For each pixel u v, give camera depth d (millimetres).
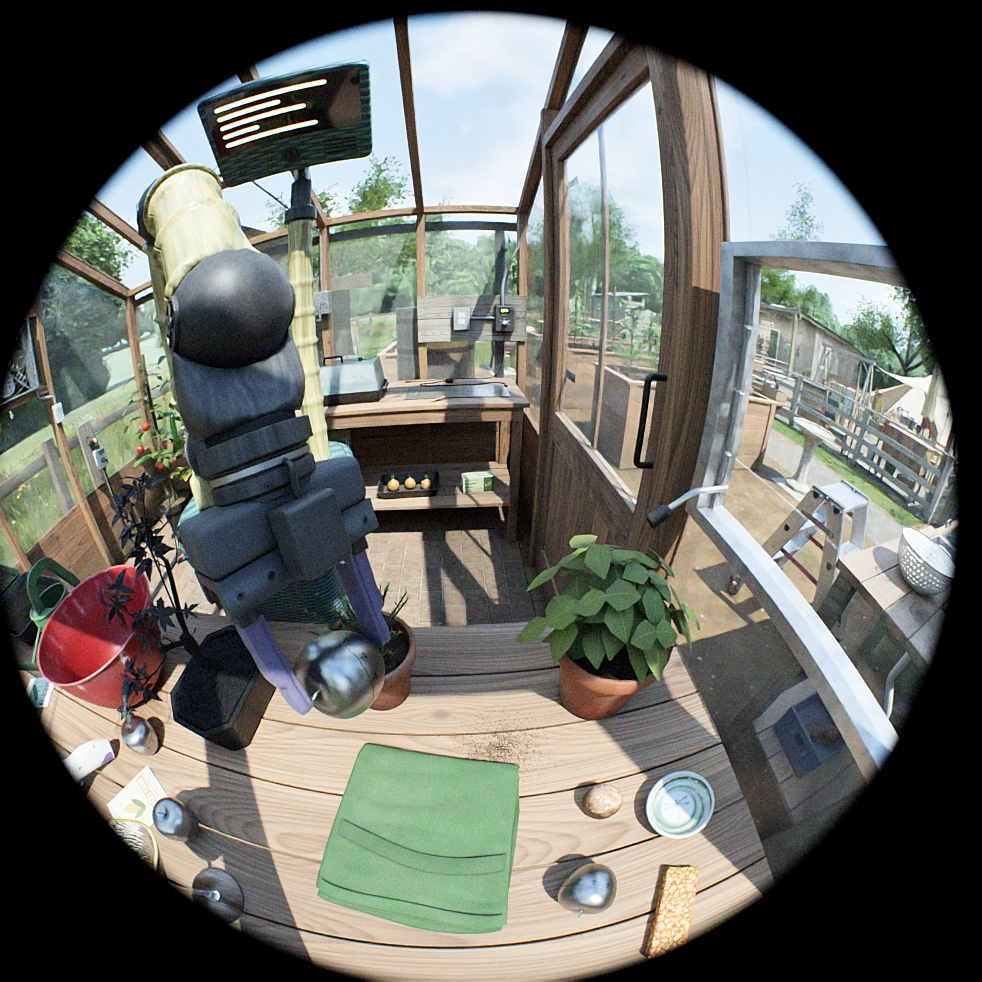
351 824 285
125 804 207
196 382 135
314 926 167
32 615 285
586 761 378
